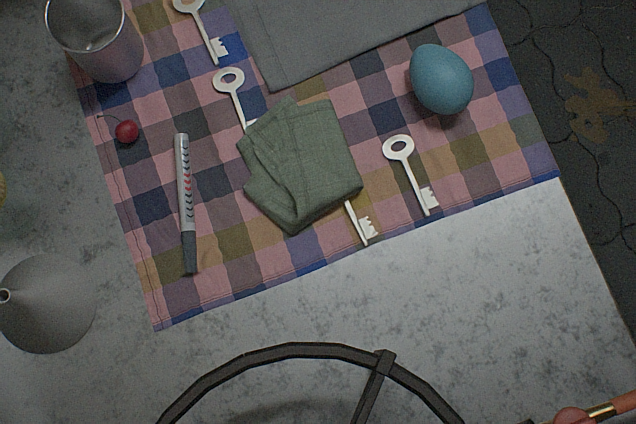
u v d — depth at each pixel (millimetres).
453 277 829
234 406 806
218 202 843
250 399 808
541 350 815
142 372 813
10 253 835
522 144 851
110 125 859
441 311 822
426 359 814
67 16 816
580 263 831
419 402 806
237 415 805
